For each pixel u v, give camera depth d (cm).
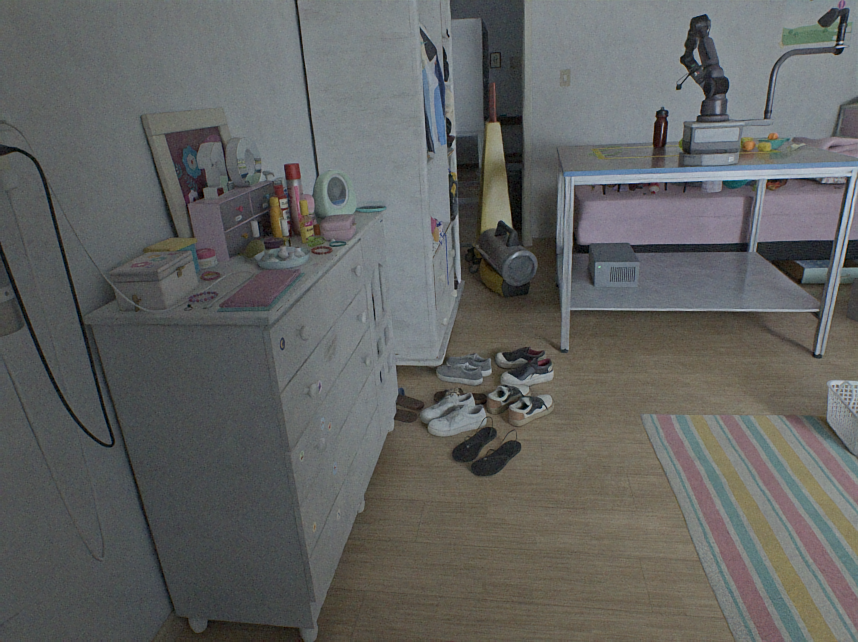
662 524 179.1
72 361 117.9
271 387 118.8
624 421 233.5
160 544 140.4
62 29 115.3
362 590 162.4
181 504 134.5
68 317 116.8
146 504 136.2
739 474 198.1
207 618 147.8
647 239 377.3
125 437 129.5
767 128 431.2
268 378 118.0
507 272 365.0
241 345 116.1
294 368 126.7
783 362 271.7
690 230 370.9
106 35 127.5
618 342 302.8
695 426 226.4
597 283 315.7
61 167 115.1
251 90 196.0
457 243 376.2
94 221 123.9
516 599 156.4
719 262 342.8
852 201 246.3
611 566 165.0
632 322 326.1
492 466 209.4
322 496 144.5
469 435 230.9
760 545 168.2
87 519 121.9
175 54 153.0
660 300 291.5
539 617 150.8
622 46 425.6
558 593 157.4
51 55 112.6
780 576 157.6
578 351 295.7
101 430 126.0
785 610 147.7
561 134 454.2
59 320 114.5
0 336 92.9
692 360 279.0
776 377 259.0
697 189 383.6
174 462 130.1
